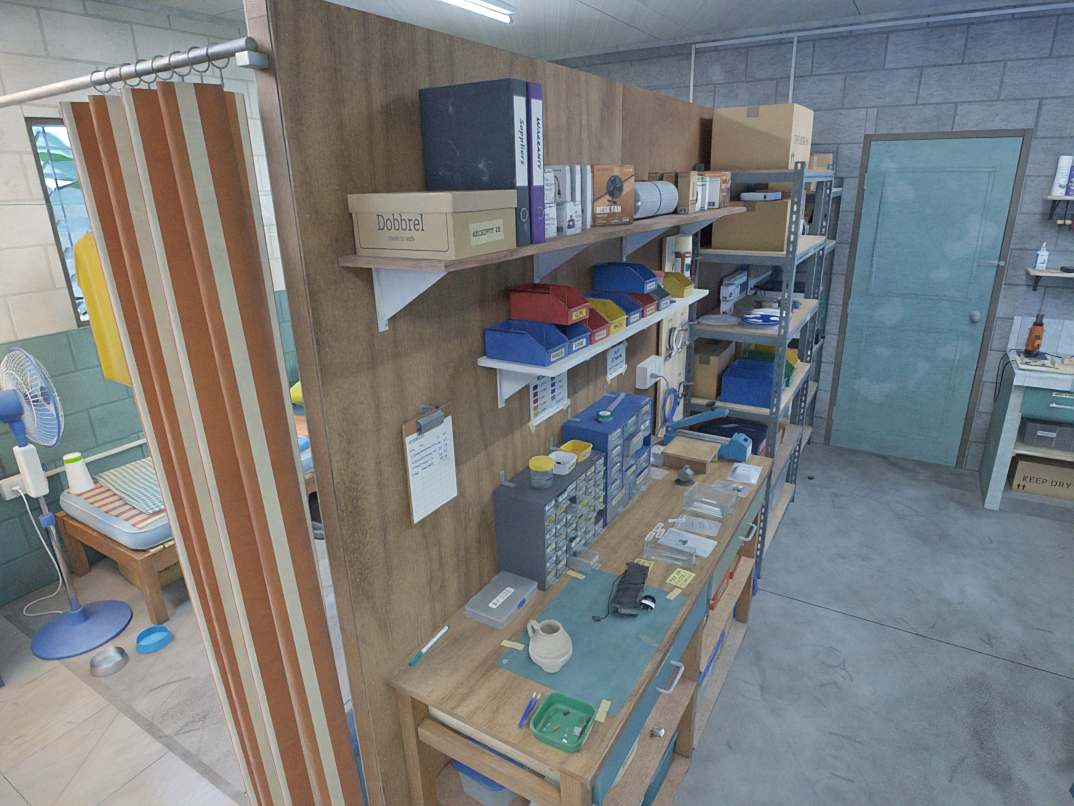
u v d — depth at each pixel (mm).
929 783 1930
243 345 1071
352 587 1234
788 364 3131
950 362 3856
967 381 3838
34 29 2635
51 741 2144
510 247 1118
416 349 1291
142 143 993
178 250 1063
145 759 2074
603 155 1873
